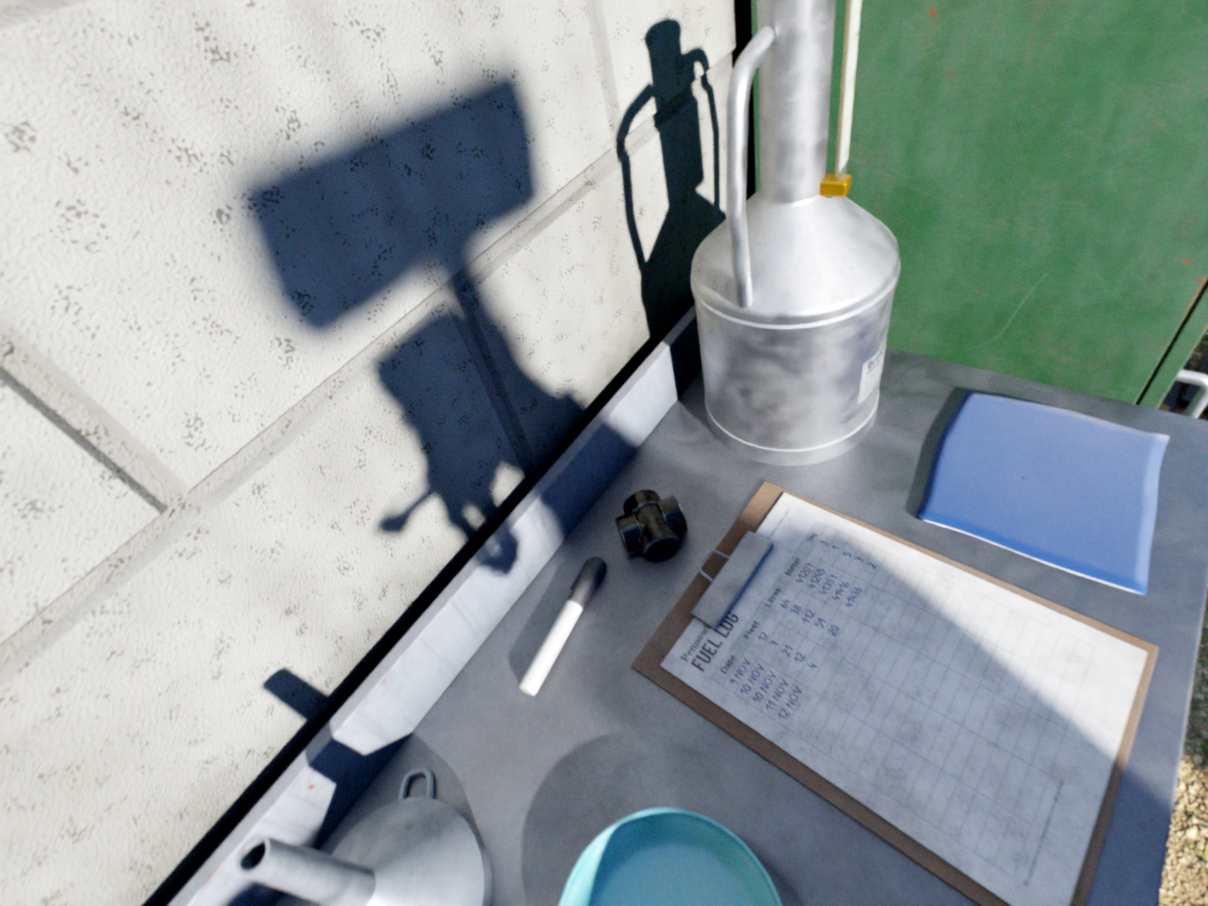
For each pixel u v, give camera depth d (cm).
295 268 36.7
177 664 38.7
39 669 32.7
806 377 55.4
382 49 36.7
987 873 39.4
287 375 38.4
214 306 33.8
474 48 41.6
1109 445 57.7
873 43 58.1
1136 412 60.1
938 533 55.9
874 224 53.3
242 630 41.5
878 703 47.2
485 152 45.0
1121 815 40.3
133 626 35.8
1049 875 38.7
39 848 35.6
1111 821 40.2
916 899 39.6
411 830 44.2
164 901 44.2
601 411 63.4
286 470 40.4
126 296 30.5
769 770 46.0
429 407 48.4
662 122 61.4
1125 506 53.5
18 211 26.5
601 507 65.4
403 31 37.3
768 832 43.5
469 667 56.3
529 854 45.5
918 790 43.0
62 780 35.4
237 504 38.5
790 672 50.0
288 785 44.3
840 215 50.9
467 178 44.5
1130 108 50.9
